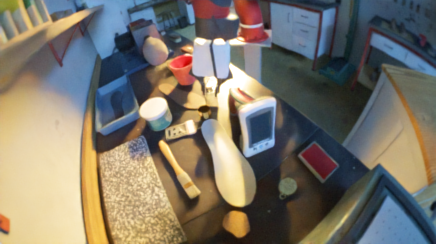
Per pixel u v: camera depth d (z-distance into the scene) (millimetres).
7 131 181
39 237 119
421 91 277
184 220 304
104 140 545
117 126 568
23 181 169
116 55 1226
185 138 493
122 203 333
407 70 390
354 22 1352
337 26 1732
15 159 175
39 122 308
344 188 252
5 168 138
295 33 1914
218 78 467
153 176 387
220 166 389
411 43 578
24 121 249
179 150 463
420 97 265
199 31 375
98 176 425
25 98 279
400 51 732
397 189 102
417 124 218
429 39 475
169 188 375
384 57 1206
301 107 1515
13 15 119
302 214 250
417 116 233
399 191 97
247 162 383
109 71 1013
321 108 1430
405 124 295
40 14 199
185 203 338
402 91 336
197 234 274
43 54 430
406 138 274
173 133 511
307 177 312
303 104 1537
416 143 207
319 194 269
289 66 2080
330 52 1982
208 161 418
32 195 172
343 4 1481
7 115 196
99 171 440
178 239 254
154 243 249
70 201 274
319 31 1562
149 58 725
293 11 1768
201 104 590
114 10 1179
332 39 1857
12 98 227
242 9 823
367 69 1405
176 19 4592
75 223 238
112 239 269
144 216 303
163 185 384
